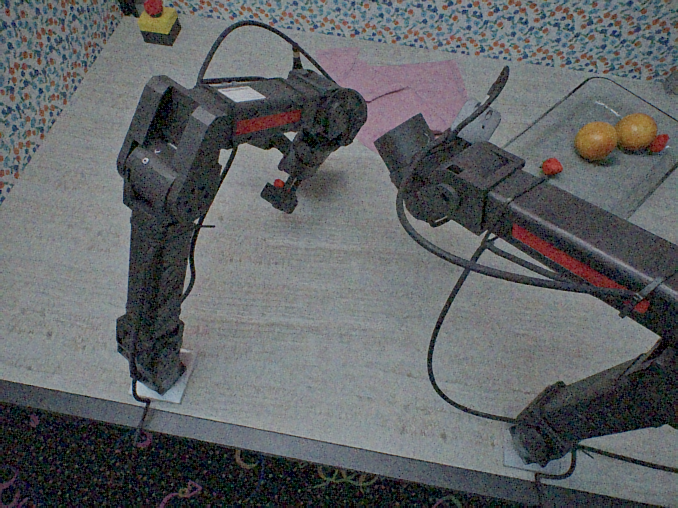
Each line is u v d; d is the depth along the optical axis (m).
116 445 1.444
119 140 0.946
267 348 0.747
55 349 0.735
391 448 0.681
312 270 0.817
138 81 1.029
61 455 1.425
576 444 0.557
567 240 0.370
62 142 0.938
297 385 0.720
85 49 1.018
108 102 0.996
